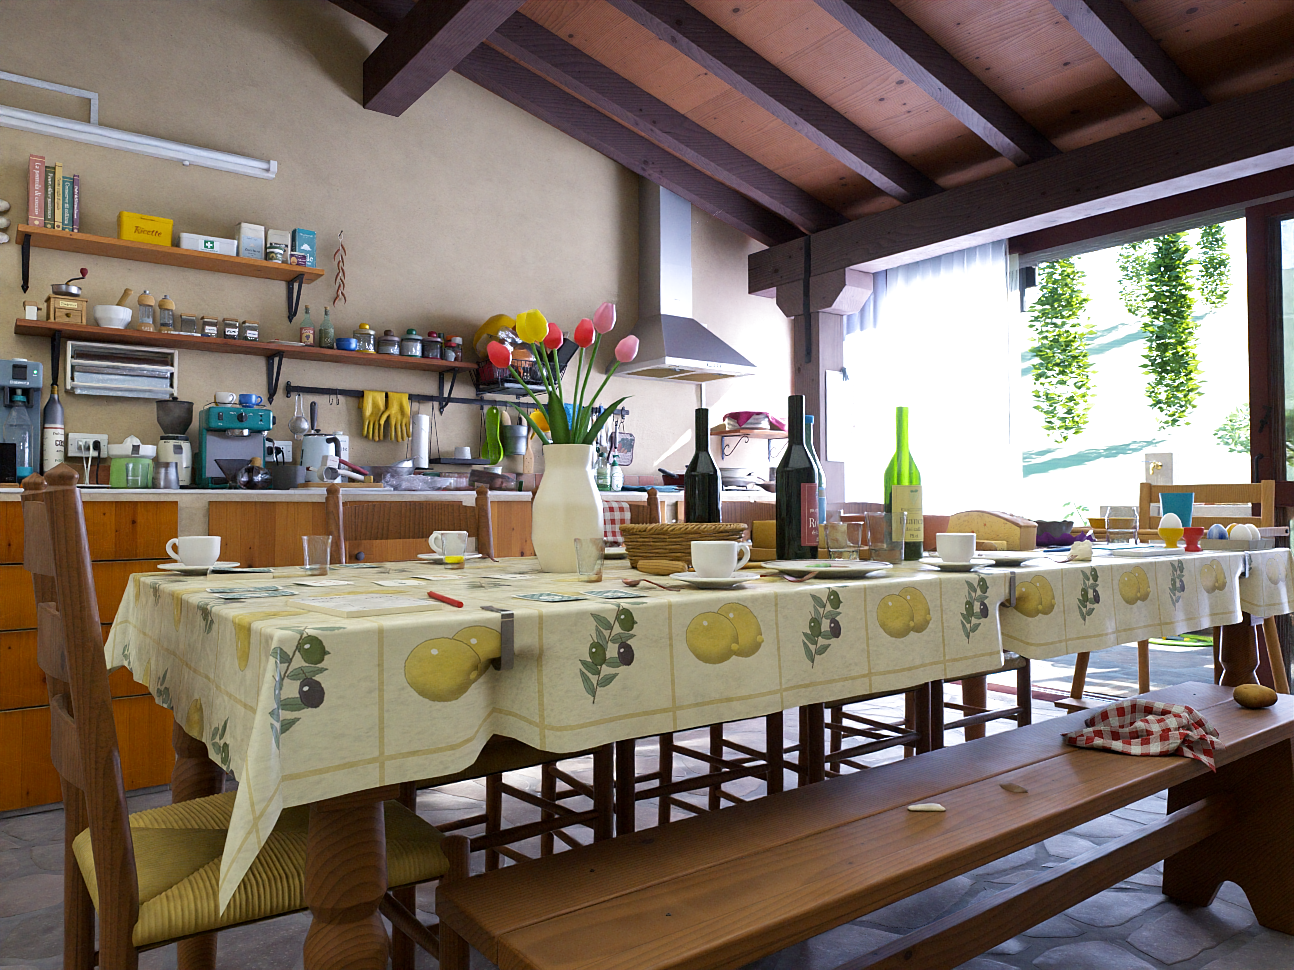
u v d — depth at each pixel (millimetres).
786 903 952
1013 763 1463
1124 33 3036
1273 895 1847
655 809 2589
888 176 4109
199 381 3493
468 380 4166
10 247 3145
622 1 3281
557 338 1566
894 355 4703
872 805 1262
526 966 838
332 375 3796
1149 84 3193
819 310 4667
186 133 3485
